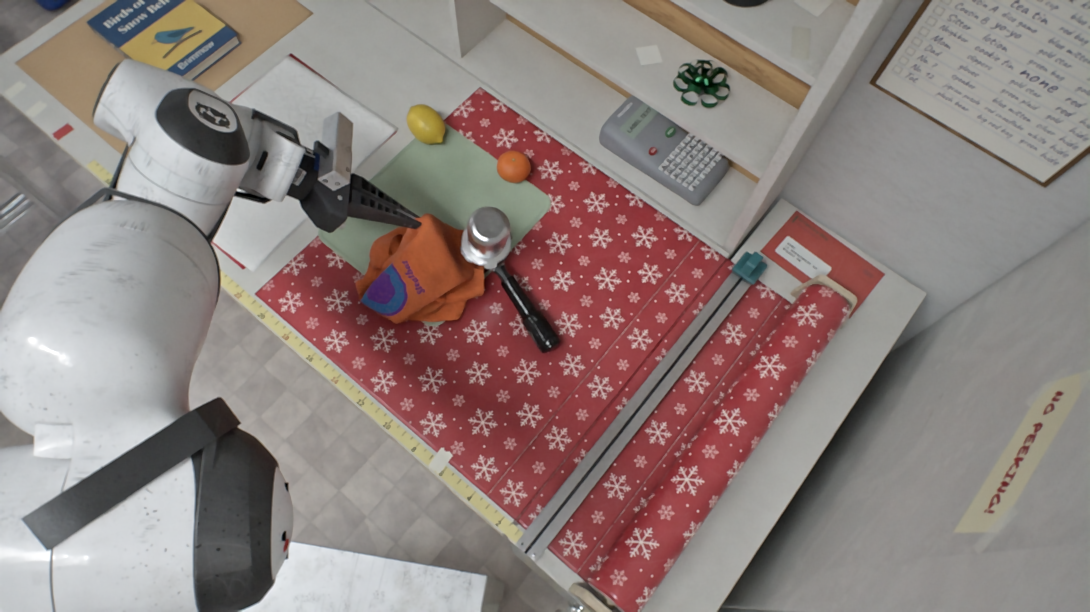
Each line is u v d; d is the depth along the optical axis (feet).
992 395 2.269
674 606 2.869
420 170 3.640
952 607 1.628
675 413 3.180
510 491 3.029
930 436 2.514
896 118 2.833
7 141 7.122
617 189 3.630
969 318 3.079
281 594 3.047
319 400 6.168
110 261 1.316
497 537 5.763
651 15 3.274
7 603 1.122
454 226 3.518
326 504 5.830
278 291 3.363
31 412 1.197
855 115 2.957
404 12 4.057
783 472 3.090
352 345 3.267
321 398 6.176
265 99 3.792
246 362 6.286
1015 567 1.516
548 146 3.722
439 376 3.219
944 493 2.086
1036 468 1.718
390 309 3.241
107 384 1.210
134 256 1.356
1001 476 1.832
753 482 3.070
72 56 3.874
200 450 1.276
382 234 3.490
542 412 3.166
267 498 1.302
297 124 3.735
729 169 3.695
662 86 3.135
